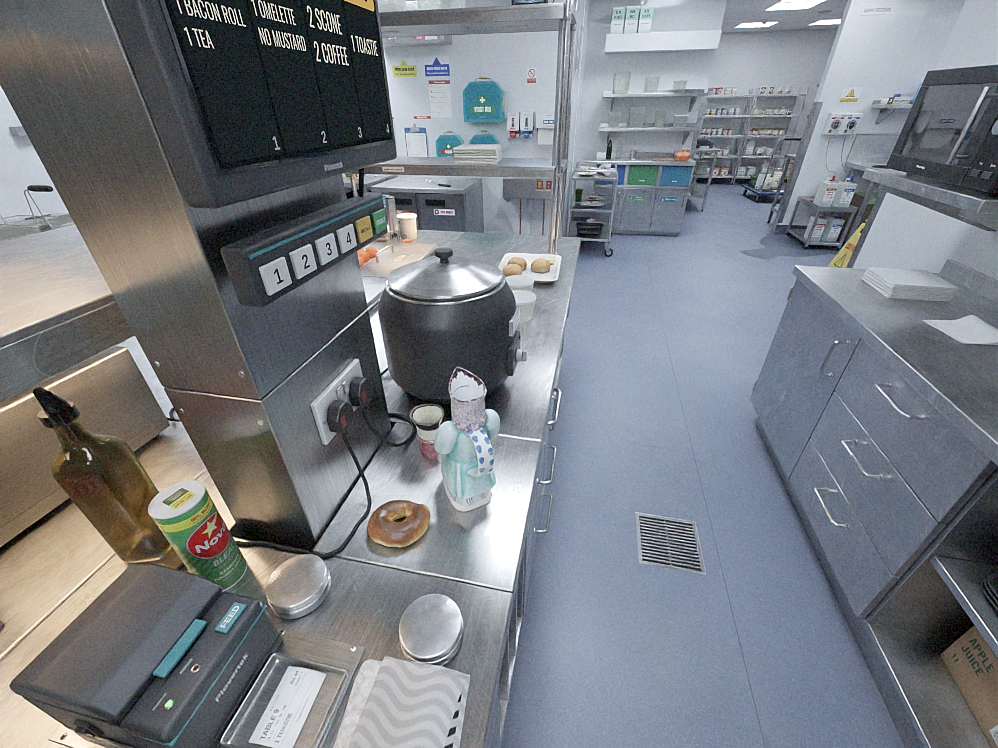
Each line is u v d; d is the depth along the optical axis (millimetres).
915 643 1253
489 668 561
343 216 599
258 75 403
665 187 5306
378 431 919
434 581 664
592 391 2648
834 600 1532
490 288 933
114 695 431
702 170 7031
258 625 534
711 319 3499
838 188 4899
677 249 5144
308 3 458
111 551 714
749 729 1221
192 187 369
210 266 469
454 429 667
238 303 512
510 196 4011
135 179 427
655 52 4922
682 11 4724
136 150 410
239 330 518
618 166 5293
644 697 1289
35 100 404
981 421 979
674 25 4800
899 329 1371
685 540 1759
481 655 575
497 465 874
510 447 919
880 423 1308
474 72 3856
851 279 1752
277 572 644
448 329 895
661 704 1274
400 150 4349
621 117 5366
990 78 1176
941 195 1276
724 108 8363
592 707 1269
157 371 578
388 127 656
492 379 1008
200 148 355
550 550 1713
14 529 719
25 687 432
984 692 1086
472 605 632
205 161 360
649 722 1237
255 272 453
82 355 522
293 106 452
